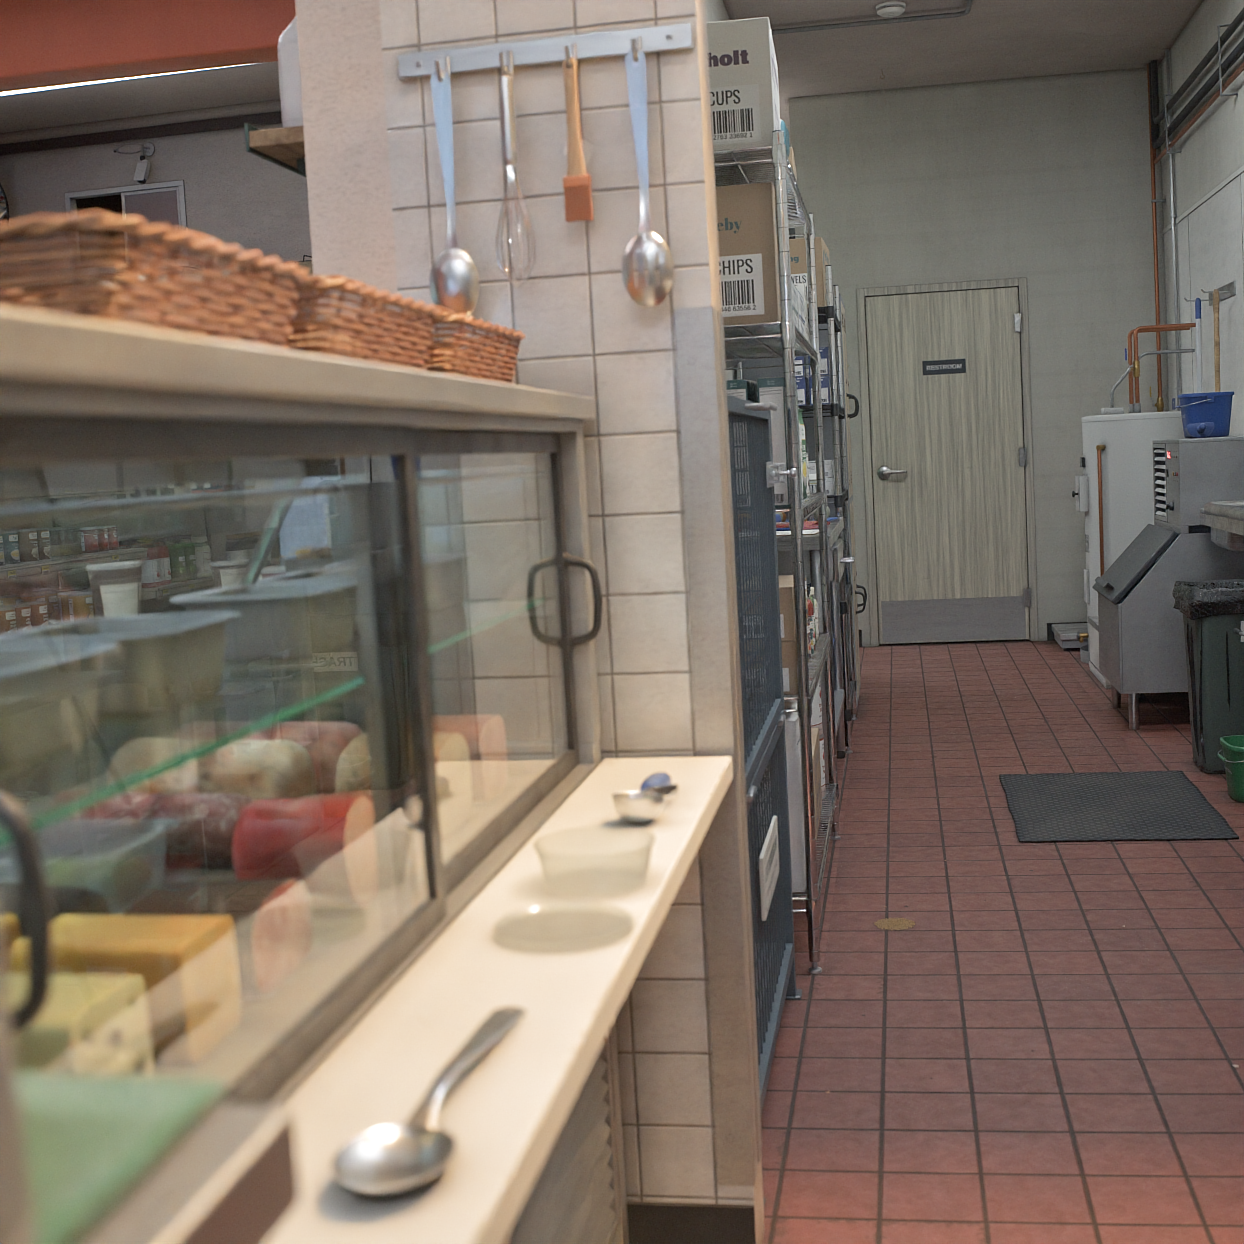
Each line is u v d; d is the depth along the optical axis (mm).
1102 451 7610
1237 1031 2923
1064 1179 2381
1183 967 3298
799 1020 3135
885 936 3643
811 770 3371
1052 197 8500
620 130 2029
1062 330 8570
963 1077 2799
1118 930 3576
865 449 8832
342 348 1372
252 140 2296
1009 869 4147
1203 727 5126
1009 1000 3172
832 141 8680
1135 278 8468
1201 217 7368
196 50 5752
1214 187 7037
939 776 5361
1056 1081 2753
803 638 3338
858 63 7969
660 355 2053
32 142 8301
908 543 8855
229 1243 516
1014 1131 2562
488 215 2073
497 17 2042
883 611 8922
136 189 8240
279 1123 565
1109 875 4029
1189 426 5946
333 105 2095
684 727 2103
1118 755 5529
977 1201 2330
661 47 1992
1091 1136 2523
